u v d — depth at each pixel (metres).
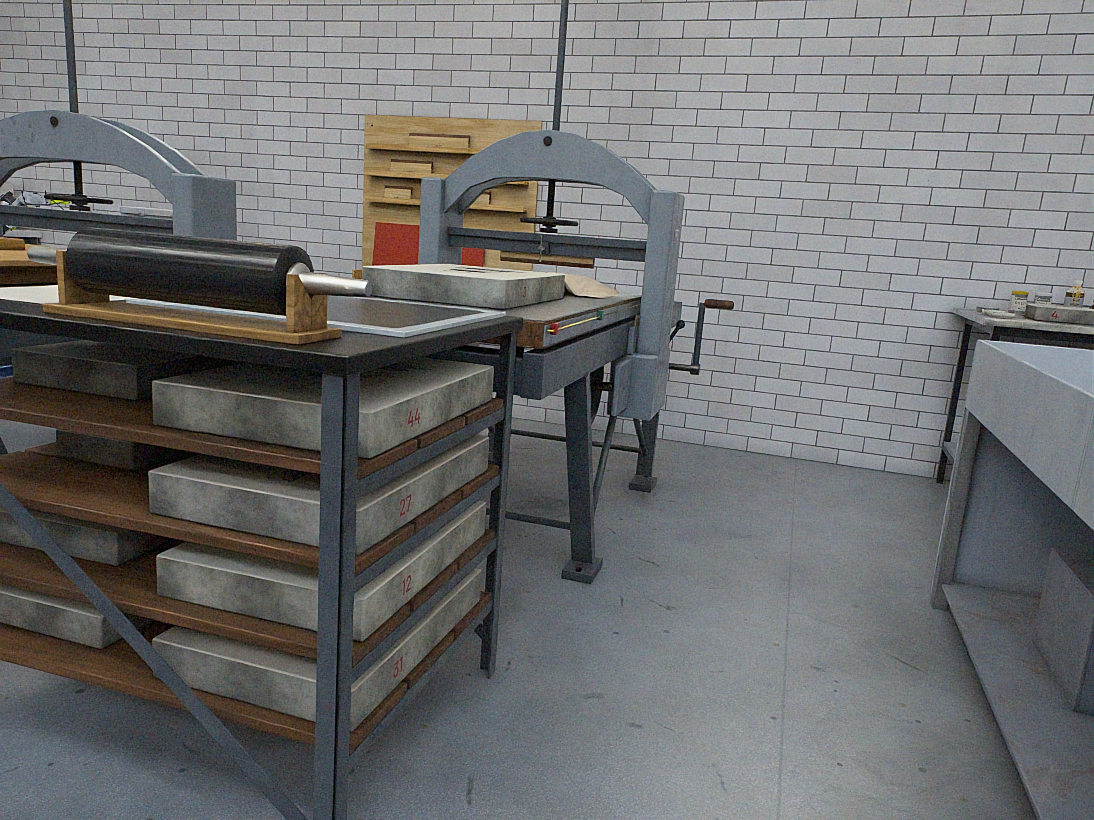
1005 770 1.812
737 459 4.269
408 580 1.503
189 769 1.615
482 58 4.515
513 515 2.688
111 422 1.407
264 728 1.399
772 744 1.832
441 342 1.446
